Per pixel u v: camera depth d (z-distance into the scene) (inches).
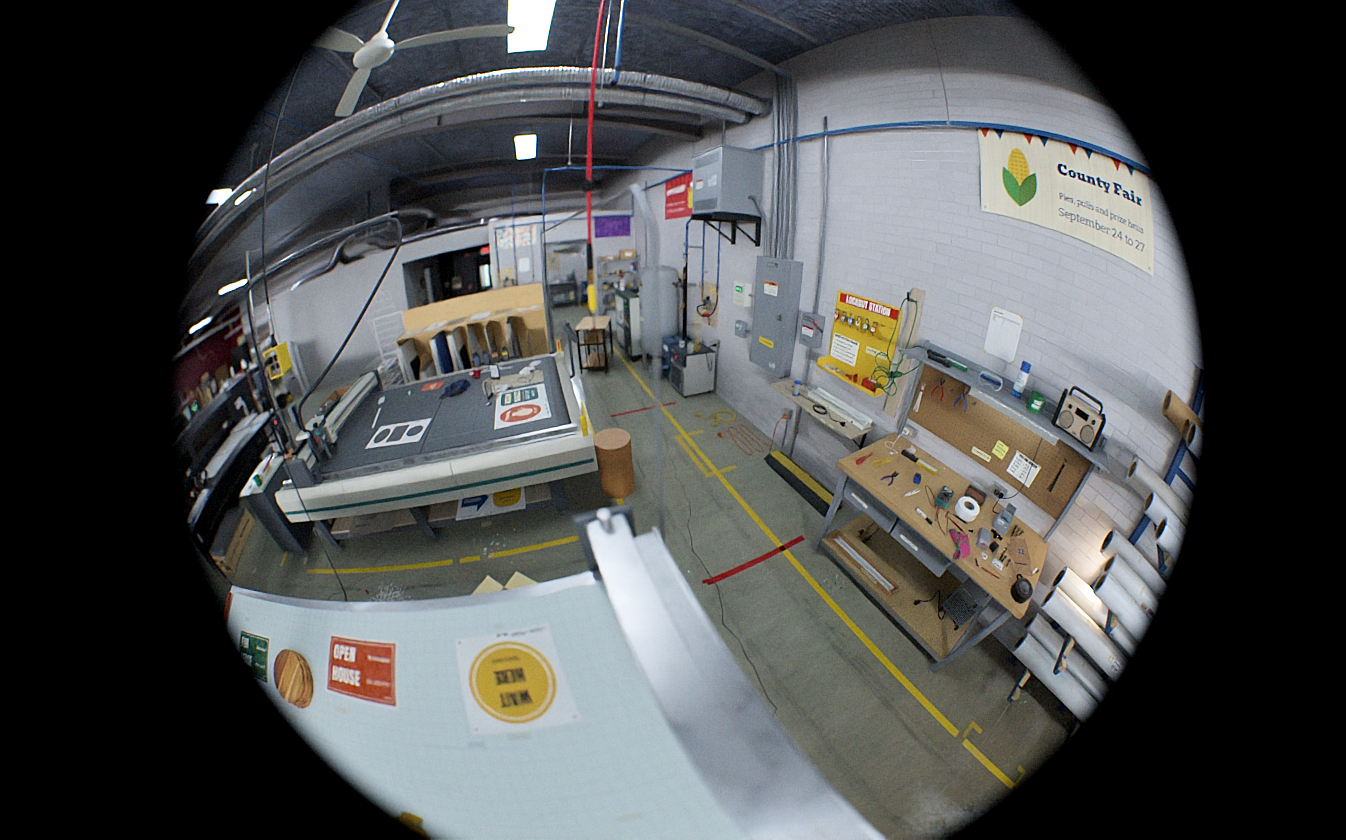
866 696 44.11
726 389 171.32
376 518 70.99
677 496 111.08
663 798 14.65
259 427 59.39
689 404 170.55
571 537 92.04
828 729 38.70
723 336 163.78
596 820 10.46
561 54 68.75
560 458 85.19
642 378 198.80
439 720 16.97
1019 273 40.59
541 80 59.80
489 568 76.63
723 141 110.68
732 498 110.27
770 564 84.81
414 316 154.51
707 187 110.37
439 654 26.41
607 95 79.05
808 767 13.80
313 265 196.36
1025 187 30.64
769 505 106.75
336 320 173.03
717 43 60.02
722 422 155.22
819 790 11.03
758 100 86.93
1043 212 29.14
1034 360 41.69
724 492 113.03
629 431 147.10
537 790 12.75
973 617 48.23
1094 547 22.58
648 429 148.93
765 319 121.68
